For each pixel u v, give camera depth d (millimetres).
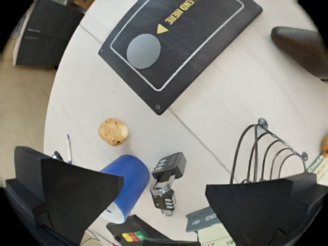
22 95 724
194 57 137
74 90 225
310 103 105
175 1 122
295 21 79
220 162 174
